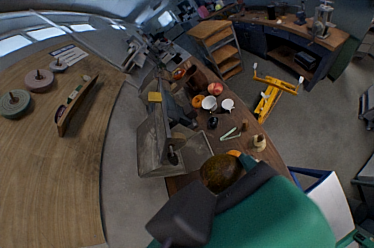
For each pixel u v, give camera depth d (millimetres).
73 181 141
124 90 610
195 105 617
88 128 272
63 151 150
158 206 365
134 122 562
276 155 307
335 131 432
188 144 580
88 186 176
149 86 497
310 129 683
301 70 751
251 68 1451
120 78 594
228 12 2714
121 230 173
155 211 335
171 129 449
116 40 798
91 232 91
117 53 717
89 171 207
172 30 4974
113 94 476
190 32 1289
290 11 414
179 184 516
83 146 226
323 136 544
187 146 579
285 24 481
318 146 566
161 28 4934
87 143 246
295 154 736
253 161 77
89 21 460
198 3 3616
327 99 556
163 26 4849
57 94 166
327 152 464
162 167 405
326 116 551
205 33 923
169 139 127
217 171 118
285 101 977
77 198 124
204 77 584
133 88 721
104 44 567
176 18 4338
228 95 544
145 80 559
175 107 466
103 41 563
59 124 131
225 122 500
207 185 126
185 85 823
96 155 259
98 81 398
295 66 815
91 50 406
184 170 517
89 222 108
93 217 128
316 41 281
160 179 488
